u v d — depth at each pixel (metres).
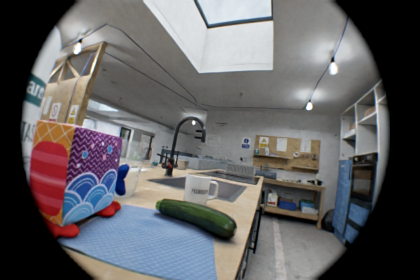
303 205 2.970
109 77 3.173
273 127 3.769
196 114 5.163
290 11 1.213
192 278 0.180
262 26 2.300
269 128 3.798
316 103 2.907
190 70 2.500
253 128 3.932
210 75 2.564
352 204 1.883
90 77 1.878
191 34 2.188
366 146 1.990
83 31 1.774
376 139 1.944
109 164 0.300
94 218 0.285
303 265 1.484
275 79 2.363
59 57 2.457
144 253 0.216
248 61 2.270
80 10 1.406
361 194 1.670
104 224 0.273
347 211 1.984
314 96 2.649
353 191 1.895
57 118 1.984
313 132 3.434
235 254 0.251
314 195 3.135
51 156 0.194
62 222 0.191
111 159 0.305
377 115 1.553
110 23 1.633
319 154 3.290
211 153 4.190
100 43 1.972
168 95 3.789
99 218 0.291
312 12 1.160
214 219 0.308
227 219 0.302
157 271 0.183
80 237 0.211
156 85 3.293
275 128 3.749
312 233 2.417
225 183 1.113
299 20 1.279
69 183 0.204
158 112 5.697
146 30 1.719
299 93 2.654
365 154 1.724
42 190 0.184
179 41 1.938
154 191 0.585
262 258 1.628
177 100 4.057
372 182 1.468
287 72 2.123
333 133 3.276
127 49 2.129
